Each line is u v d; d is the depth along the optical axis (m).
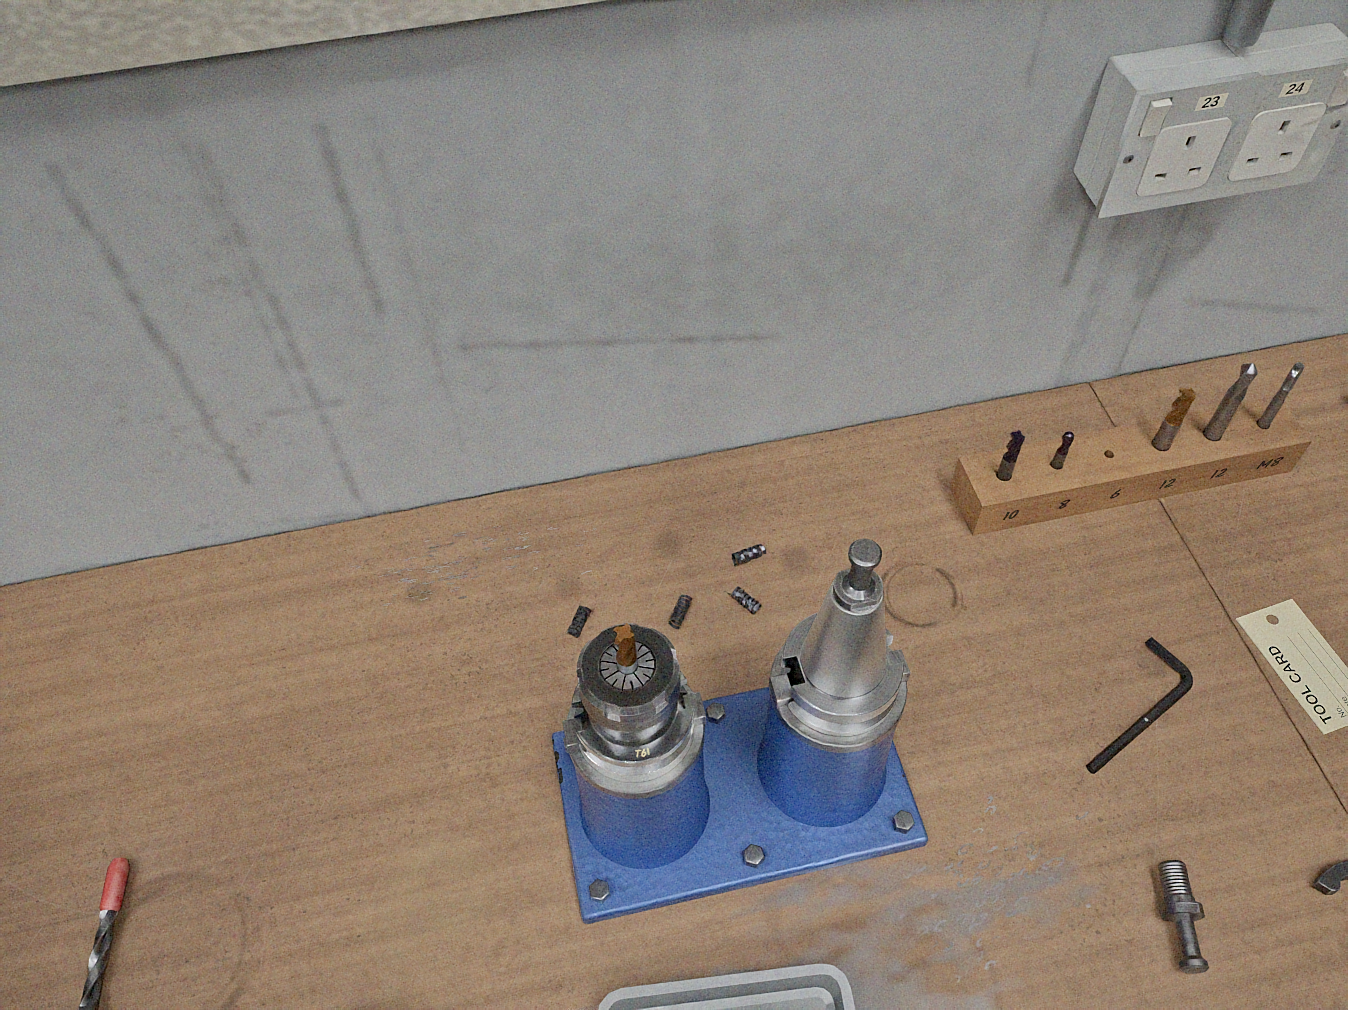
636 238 0.677
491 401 0.763
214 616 0.776
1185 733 0.705
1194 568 0.777
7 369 0.653
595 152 0.622
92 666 0.755
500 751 0.710
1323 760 0.692
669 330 0.746
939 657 0.742
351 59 0.549
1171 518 0.805
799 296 0.747
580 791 0.622
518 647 0.755
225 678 0.747
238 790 0.699
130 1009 0.624
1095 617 0.756
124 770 0.709
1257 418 0.810
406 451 0.785
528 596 0.779
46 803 0.698
